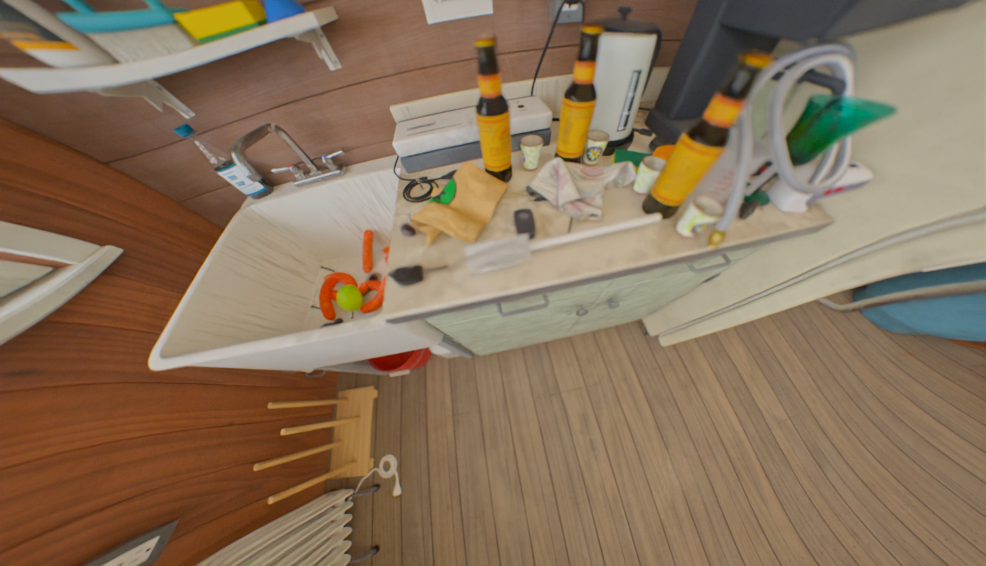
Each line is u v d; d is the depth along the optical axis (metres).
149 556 0.390
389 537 0.768
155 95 0.366
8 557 0.328
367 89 0.479
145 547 0.388
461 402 1.016
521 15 0.413
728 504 0.710
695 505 0.726
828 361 0.905
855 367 0.874
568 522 0.754
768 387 0.895
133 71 0.287
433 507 0.814
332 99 0.479
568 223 0.373
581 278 0.319
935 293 0.271
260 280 0.594
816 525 0.643
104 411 0.396
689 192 0.299
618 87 0.361
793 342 0.976
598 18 0.431
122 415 0.414
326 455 0.924
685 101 0.411
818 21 0.196
